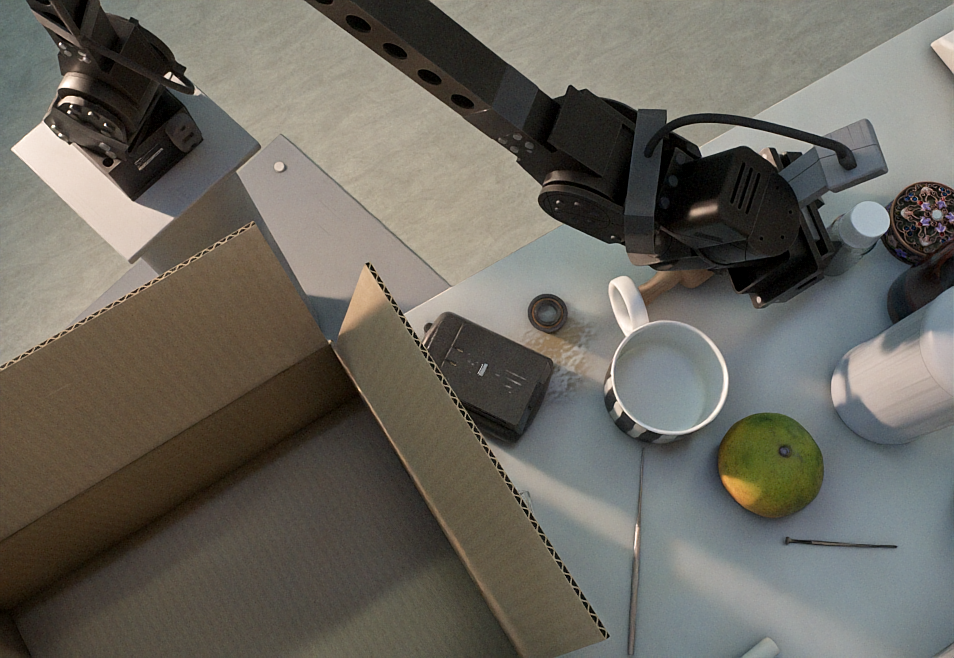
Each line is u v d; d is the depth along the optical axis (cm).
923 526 78.2
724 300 83.2
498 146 179.9
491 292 83.1
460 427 51.7
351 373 62.8
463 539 58.6
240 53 184.2
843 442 80.0
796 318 82.8
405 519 77.3
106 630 74.8
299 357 62.9
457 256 173.8
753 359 81.8
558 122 61.6
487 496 52.7
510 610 57.0
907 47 90.1
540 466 79.0
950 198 83.2
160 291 53.0
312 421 79.0
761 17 188.0
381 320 54.5
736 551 77.5
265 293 57.3
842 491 78.9
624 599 76.3
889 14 188.5
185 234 103.8
